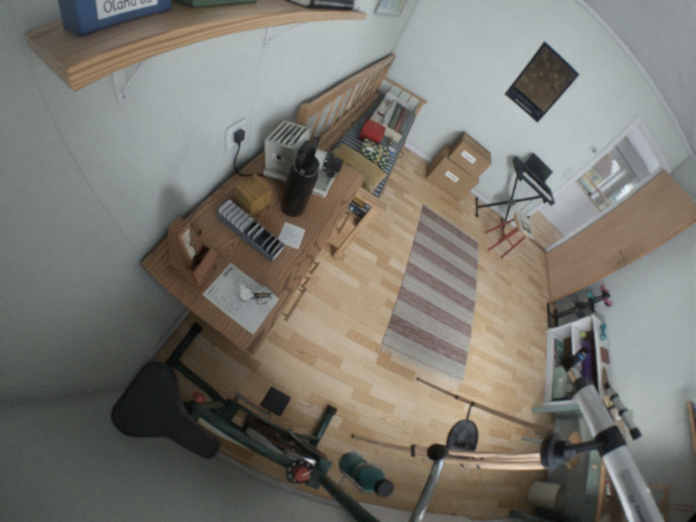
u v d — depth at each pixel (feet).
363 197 3.873
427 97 7.719
